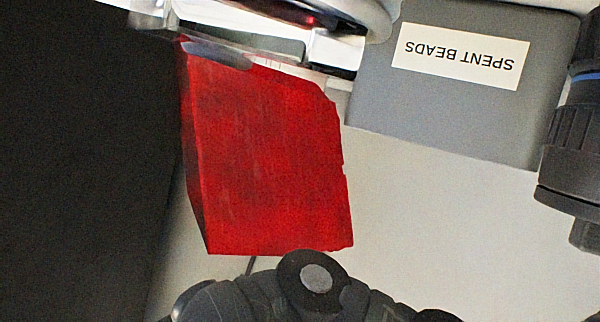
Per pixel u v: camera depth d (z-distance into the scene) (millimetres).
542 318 459
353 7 106
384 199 499
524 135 264
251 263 547
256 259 551
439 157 479
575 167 144
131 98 409
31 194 336
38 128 327
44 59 317
